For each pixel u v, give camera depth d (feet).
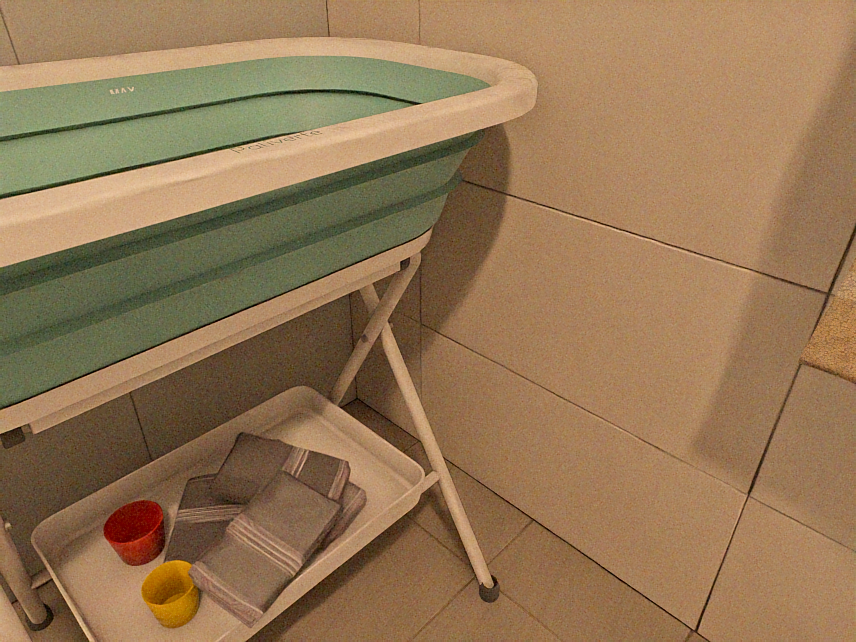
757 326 2.366
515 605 3.332
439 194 2.231
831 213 2.051
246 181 1.395
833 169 2.001
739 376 2.495
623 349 2.839
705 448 2.738
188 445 3.160
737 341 2.444
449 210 3.283
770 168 2.125
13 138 2.199
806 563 2.616
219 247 1.645
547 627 3.230
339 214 1.920
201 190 1.327
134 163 2.440
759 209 2.199
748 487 2.665
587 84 2.468
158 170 1.303
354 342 4.496
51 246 1.158
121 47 2.716
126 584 2.654
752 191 2.192
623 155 2.475
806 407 2.356
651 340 2.716
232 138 2.700
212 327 1.838
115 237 1.399
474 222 3.189
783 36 1.960
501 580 3.456
